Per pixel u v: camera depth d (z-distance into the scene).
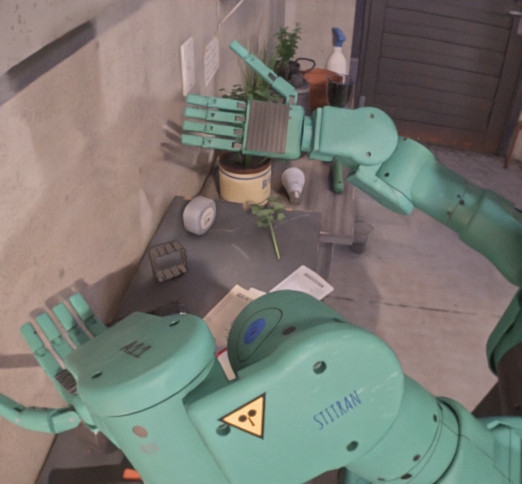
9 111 0.445
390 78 2.878
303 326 0.241
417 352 1.800
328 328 0.225
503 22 2.452
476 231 0.611
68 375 0.368
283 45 1.679
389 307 1.987
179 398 0.226
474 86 2.772
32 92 0.479
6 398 0.346
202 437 0.213
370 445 0.233
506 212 0.592
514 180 2.796
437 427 0.276
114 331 0.298
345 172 1.320
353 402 0.226
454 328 1.887
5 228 0.470
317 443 0.225
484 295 2.029
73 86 0.565
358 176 0.649
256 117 0.664
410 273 2.146
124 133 0.749
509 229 0.583
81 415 0.322
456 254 2.246
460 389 1.655
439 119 2.972
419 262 2.203
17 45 0.363
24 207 0.501
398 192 0.645
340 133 0.626
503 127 2.884
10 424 0.500
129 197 0.811
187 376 0.226
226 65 1.396
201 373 0.237
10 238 0.481
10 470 0.497
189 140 0.661
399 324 1.914
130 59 0.721
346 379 0.222
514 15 2.390
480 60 2.642
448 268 2.169
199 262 0.862
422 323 1.914
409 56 2.753
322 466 0.229
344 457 0.231
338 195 1.233
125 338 0.277
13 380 0.506
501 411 0.588
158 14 0.799
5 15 0.336
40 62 0.482
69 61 0.543
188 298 0.795
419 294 2.043
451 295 2.034
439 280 2.108
